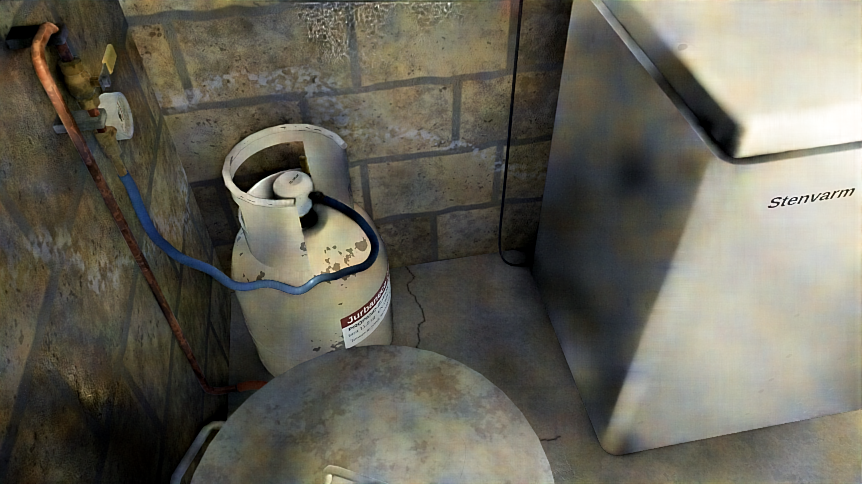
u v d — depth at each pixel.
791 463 1.300
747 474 1.285
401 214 1.542
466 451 0.728
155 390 0.959
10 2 0.693
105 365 0.794
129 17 1.090
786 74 0.742
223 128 1.278
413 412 0.761
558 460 1.309
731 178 0.748
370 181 1.450
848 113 0.701
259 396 0.794
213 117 1.256
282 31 1.158
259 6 1.118
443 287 1.628
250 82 1.218
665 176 0.864
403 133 1.372
